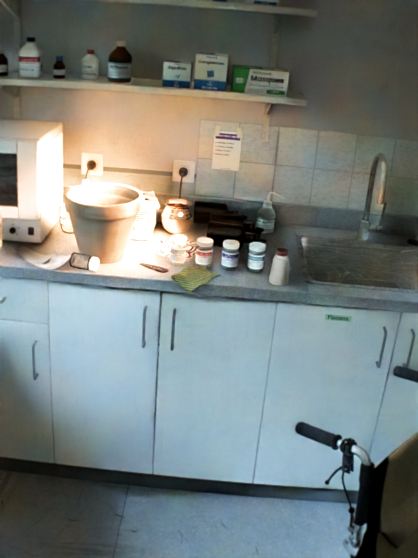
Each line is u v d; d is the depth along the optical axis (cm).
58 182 243.6
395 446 232.3
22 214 220.7
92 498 245.0
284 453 235.6
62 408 233.0
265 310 213.8
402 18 234.4
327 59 242.1
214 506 246.3
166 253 228.2
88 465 242.5
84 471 252.0
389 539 145.2
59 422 235.5
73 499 243.5
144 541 227.3
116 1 217.0
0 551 216.3
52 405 232.9
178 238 218.2
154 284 210.1
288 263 211.1
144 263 219.3
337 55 241.3
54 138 231.5
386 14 234.2
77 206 205.4
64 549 220.4
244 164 258.9
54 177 237.0
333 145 254.0
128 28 241.5
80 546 222.4
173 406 230.0
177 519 238.6
